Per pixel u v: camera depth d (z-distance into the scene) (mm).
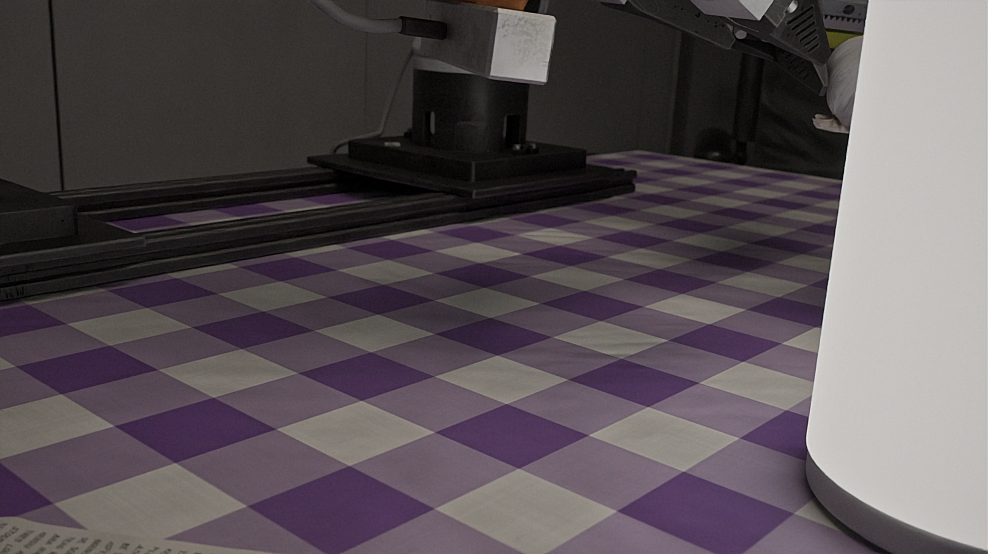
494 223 695
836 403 285
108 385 366
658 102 2208
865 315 271
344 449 323
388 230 637
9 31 1147
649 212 767
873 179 266
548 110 1922
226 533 267
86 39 1216
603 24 1995
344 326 449
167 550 256
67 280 479
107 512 275
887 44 260
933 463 256
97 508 277
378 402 363
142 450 314
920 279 253
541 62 355
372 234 627
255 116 1423
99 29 1226
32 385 362
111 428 329
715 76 2502
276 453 317
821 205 841
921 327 254
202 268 535
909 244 254
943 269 247
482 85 736
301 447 322
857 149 276
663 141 2259
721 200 840
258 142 1437
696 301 522
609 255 616
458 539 270
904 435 261
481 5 360
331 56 1502
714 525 286
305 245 587
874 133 266
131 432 327
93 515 273
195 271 529
